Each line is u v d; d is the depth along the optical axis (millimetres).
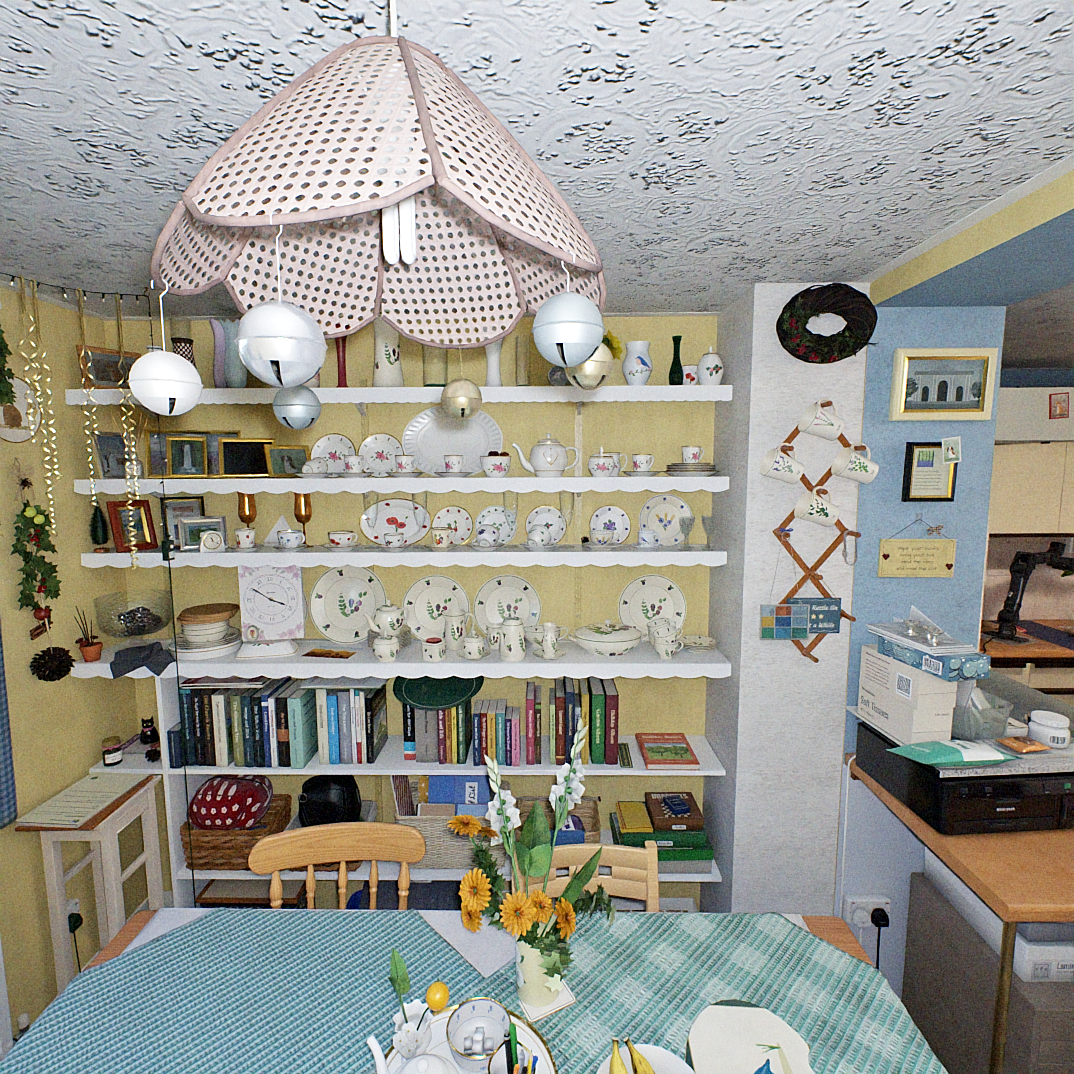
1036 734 1622
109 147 1022
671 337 2192
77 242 1451
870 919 1966
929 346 1809
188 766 2130
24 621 1871
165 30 750
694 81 854
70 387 2056
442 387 2008
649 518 2256
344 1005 1203
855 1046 1115
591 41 773
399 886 1590
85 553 2092
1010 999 1457
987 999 1533
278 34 758
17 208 1260
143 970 1286
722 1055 1097
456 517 2273
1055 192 1148
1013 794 1504
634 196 1217
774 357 1822
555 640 2063
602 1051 1106
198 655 2072
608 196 1217
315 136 430
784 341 1757
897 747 1575
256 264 641
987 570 3594
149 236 1415
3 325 1801
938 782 1510
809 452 1855
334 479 2050
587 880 1237
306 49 785
